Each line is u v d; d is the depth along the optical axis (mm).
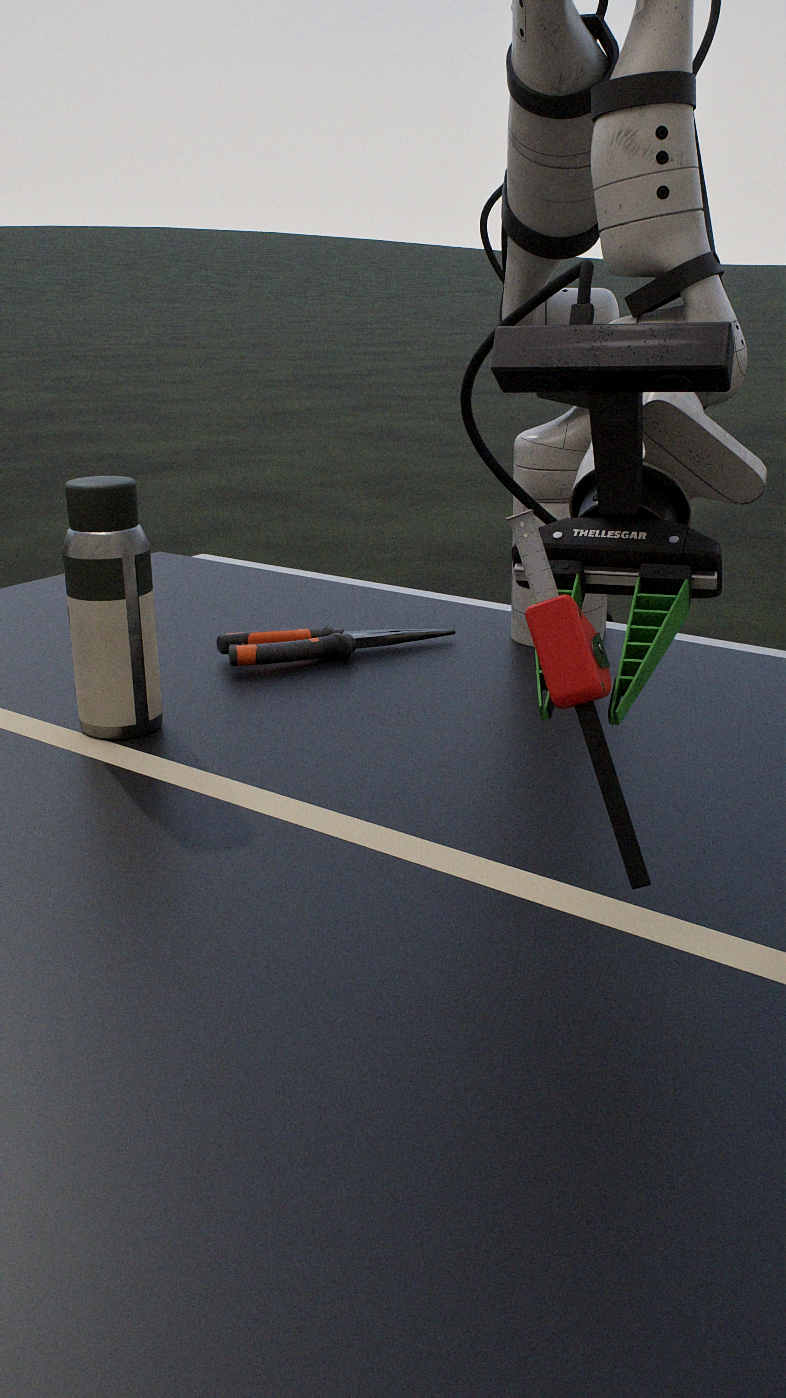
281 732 1012
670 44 809
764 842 807
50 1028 620
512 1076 577
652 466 749
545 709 669
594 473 800
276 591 1460
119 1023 623
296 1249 478
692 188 835
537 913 722
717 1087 568
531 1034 608
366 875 771
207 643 1259
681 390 672
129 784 914
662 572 714
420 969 666
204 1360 430
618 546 728
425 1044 602
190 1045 604
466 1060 589
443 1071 582
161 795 894
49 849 813
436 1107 557
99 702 989
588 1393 416
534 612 634
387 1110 555
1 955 687
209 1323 445
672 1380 420
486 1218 492
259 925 714
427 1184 510
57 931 711
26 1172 521
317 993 646
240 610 1380
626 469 717
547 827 833
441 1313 448
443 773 925
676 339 652
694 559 717
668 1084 570
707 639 1257
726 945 685
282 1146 534
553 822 840
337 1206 499
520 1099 561
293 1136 540
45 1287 462
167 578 1530
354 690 1111
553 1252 474
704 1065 583
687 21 810
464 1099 562
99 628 970
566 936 697
